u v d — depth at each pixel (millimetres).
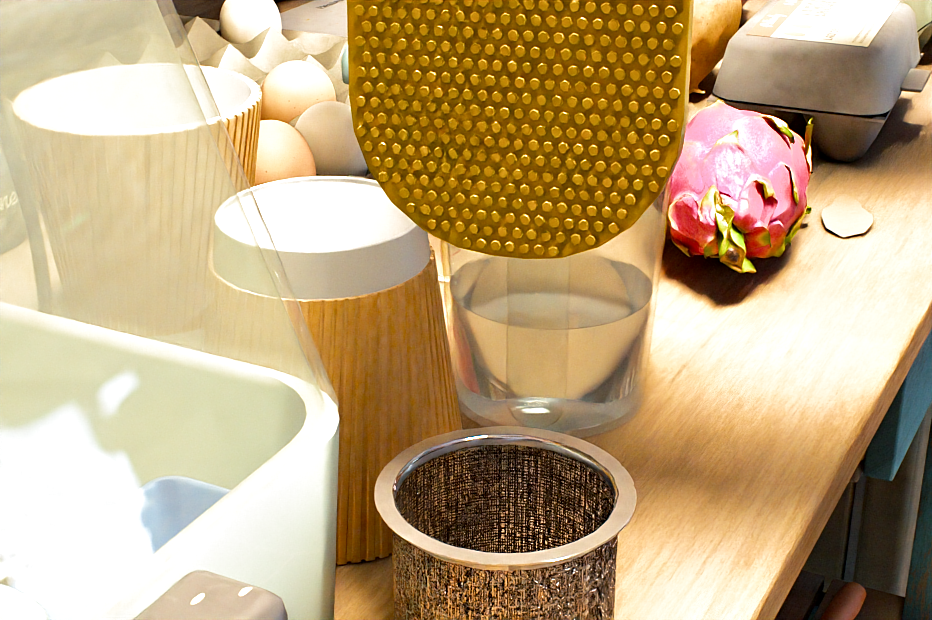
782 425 617
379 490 458
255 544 383
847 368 662
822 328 698
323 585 424
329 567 426
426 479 484
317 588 420
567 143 412
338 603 508
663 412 627
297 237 509
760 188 710
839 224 809
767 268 761
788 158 731
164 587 349
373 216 526
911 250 782
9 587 278
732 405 632
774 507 561
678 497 568
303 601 414
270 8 1038
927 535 1492
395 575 460
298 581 409
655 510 559
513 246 426
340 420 512
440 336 535
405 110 424
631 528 549
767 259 771
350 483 519
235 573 377
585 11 399
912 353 704
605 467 470
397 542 452
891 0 970
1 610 272
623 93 402
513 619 437
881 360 669
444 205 430
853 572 1677
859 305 721
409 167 430
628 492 457
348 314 500
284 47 1012
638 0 394
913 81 919
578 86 405
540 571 431
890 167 895
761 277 751
